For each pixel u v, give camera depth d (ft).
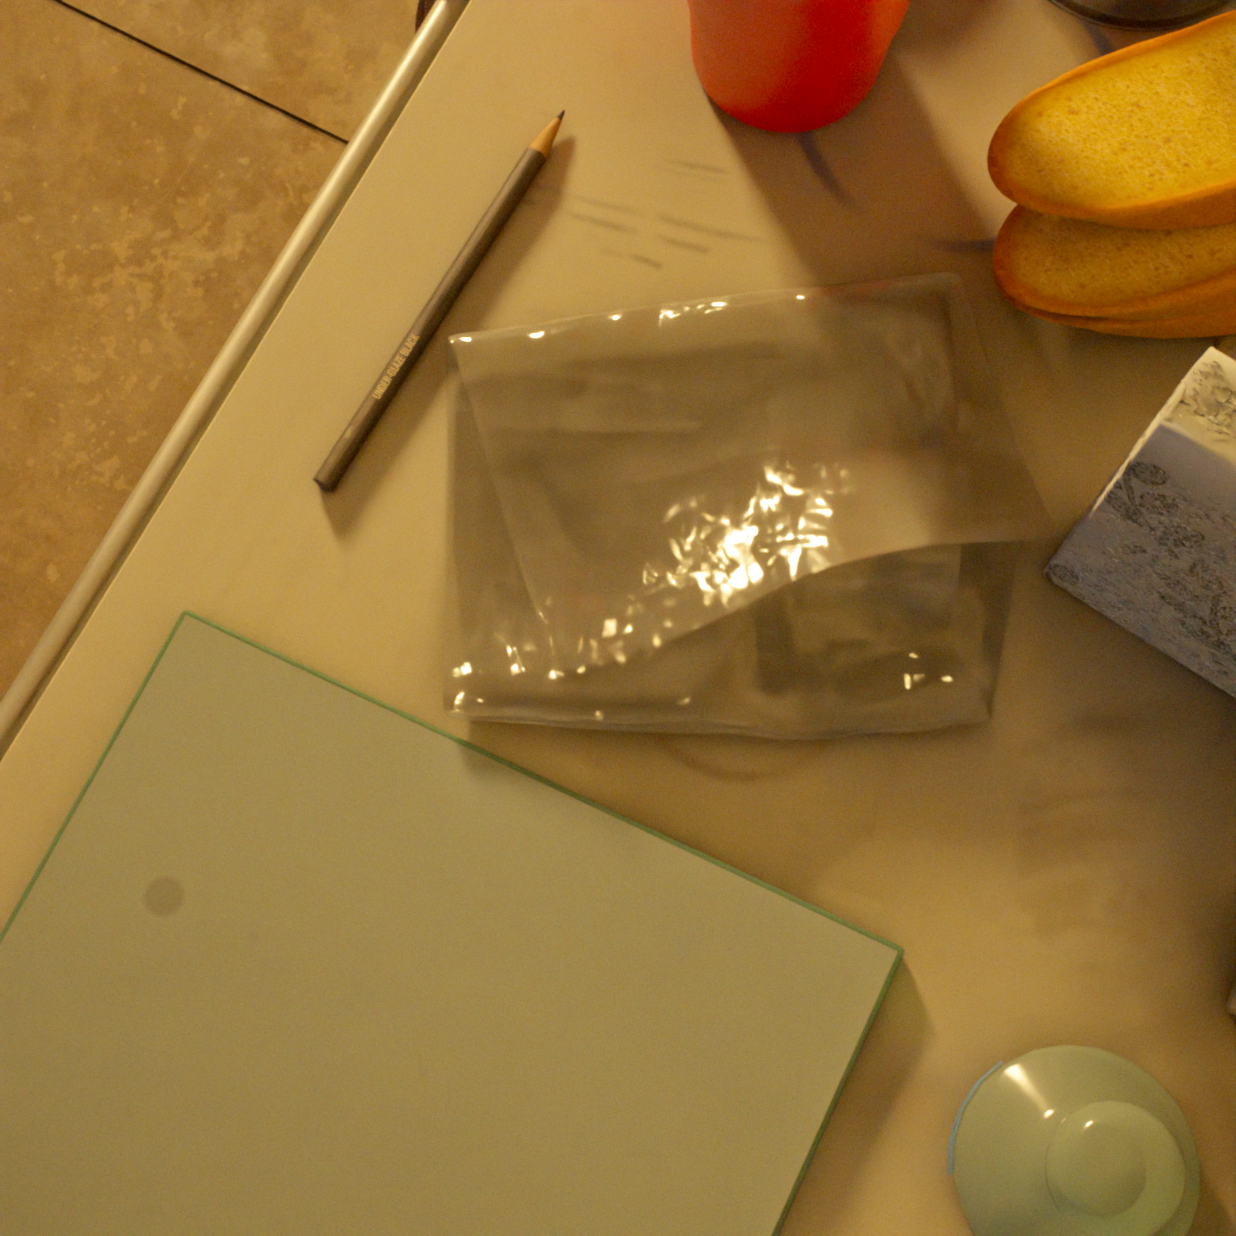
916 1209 1.979
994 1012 2.026
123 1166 1.955
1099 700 2.104
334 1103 1.971
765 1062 1.985
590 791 2.075
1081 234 2.078
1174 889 2.058
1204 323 2.117
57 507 5.216
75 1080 1.974
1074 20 2.293
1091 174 2.025
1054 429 2.175
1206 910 2.053
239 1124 1.965
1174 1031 2.024
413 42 2.534
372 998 1.996
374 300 2.202
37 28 5.543
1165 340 2.201
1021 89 2.272
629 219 2.229
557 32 2.282
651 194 2.236
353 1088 1.975
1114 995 2.031
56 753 2.078
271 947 2.006
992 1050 2.017
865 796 2.077
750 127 2.257
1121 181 2.018
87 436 5.263
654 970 2.005
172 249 5.392
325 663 2.104
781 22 1.996
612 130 2.254
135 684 2.096
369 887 2.022
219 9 5.564
